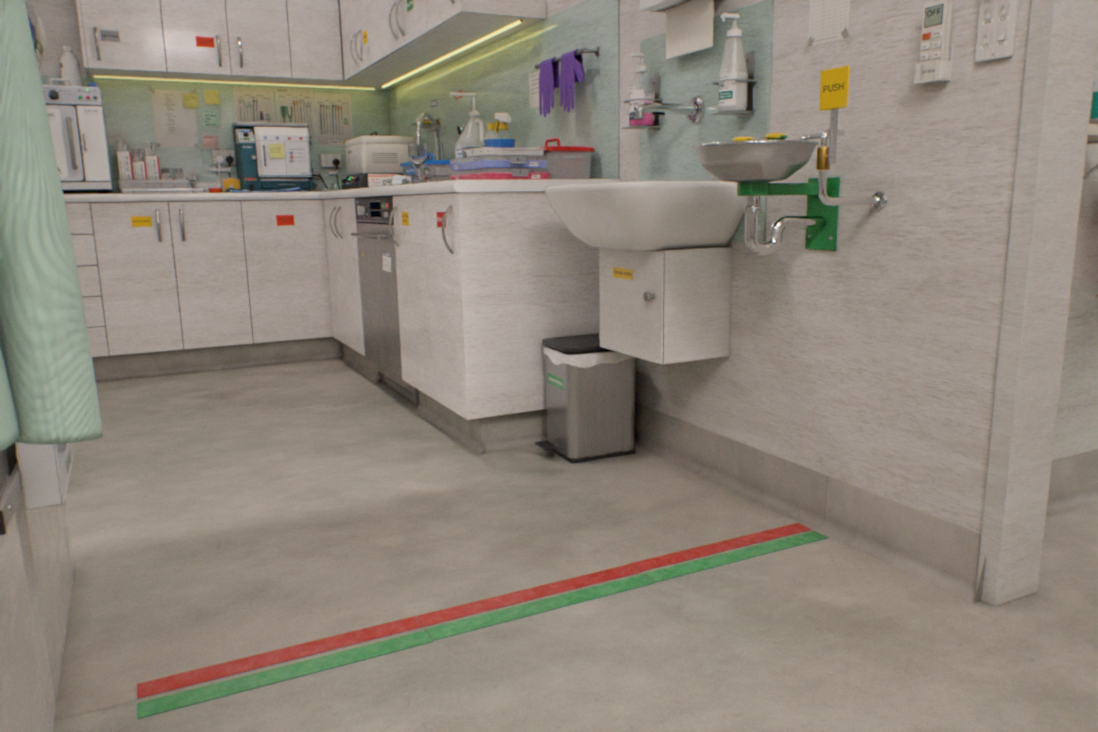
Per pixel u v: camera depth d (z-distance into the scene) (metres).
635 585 1.783
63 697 1.411
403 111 4.754
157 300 4.011
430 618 1.655
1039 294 1.557
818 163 1.730
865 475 1.945
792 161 1.763
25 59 0.747
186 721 1.339
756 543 1.992
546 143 2.949
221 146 4.626
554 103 3.113
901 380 1.823
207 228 4.056
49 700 1.325
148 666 1.502
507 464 2.626
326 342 4.477
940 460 1.755
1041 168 1.497
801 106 2.003
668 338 2.244
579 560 1.915
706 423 2.481
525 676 1.450
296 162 4.535
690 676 1.441
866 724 1.302
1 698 0.979
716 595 1.734
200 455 2.777
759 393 2.252
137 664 1.509
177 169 4.398
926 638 1.552
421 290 2.956
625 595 1.741
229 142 4.640
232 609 1.710
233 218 4.101
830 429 2.030
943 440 1.743
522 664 1.488
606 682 1.428
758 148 1.732
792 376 2.130
